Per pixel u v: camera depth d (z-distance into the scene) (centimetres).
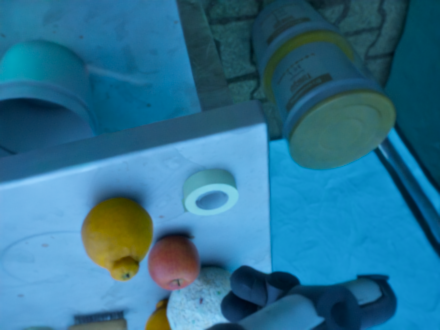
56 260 44.8
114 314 60.4
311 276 117.8
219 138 33.3
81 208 37.6
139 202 38.6
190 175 36.6
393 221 125.1
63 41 88.4
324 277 117.2
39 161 34.1
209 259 52.3
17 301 51.6
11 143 89.1
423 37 111.0
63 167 33.3
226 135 33.3
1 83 73.1
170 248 42.3
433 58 108.6
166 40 93.0
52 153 34.6
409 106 127.2
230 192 36.8
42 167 33.6
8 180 33.3
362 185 135.1
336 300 15.1
